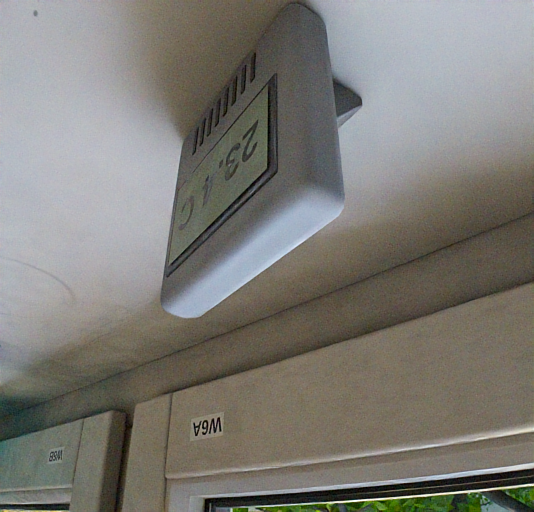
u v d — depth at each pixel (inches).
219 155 5.73
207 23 5.94
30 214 9.47
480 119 7.31
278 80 5.03
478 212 9.44
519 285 8.39
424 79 6.68
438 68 6.51
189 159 6.91
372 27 5.98
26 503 20.91
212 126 6.47
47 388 20.79
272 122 4.75
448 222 9.75
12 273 11.61
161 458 13.56
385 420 9.17
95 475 15.70
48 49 6.20
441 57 6.35
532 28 5.91
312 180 4.11
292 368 11.41
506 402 7.73
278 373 11.67
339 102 6.50
